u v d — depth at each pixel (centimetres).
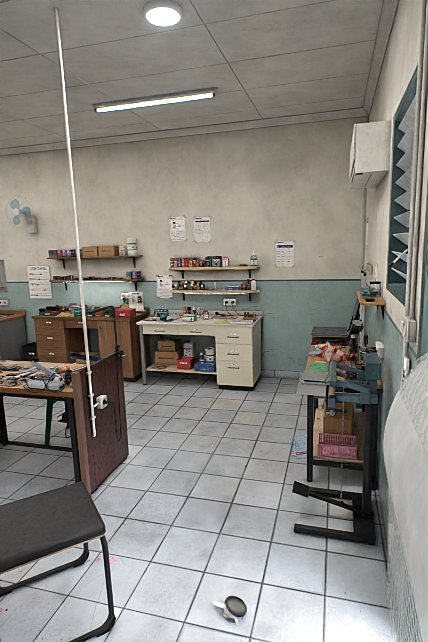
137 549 234.2
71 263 572.0
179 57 306.4
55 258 554.4
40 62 307.6
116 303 564.4
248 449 343.3
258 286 507.1
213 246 513.3
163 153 509.1
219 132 486.5
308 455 290.6
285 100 406.8
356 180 300.7
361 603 195.0
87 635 180.5
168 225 524.1
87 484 279.3
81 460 276.2
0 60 302.5
